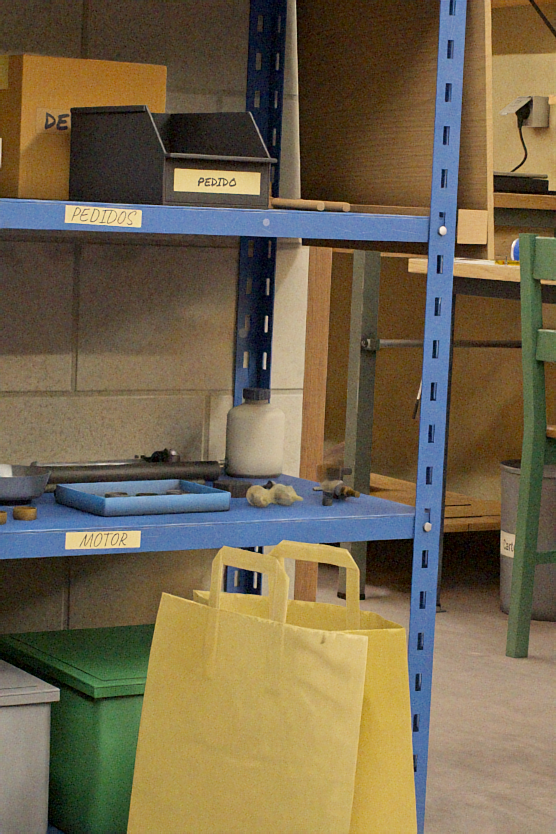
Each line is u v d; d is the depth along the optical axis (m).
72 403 2.820
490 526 4.924
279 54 2.886
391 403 5.775
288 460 3.000
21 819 2.403
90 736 2.449
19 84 2.561
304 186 2.937
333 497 2.670
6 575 2.800
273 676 2.225
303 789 2.199
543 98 5.155
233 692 2.262
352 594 2.302
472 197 2.608
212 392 2.925
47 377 2.797
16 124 2.569
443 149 2.532
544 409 4.177
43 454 2.807
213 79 2.871
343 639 2.183
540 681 4.011
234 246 2.917
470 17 2.575
